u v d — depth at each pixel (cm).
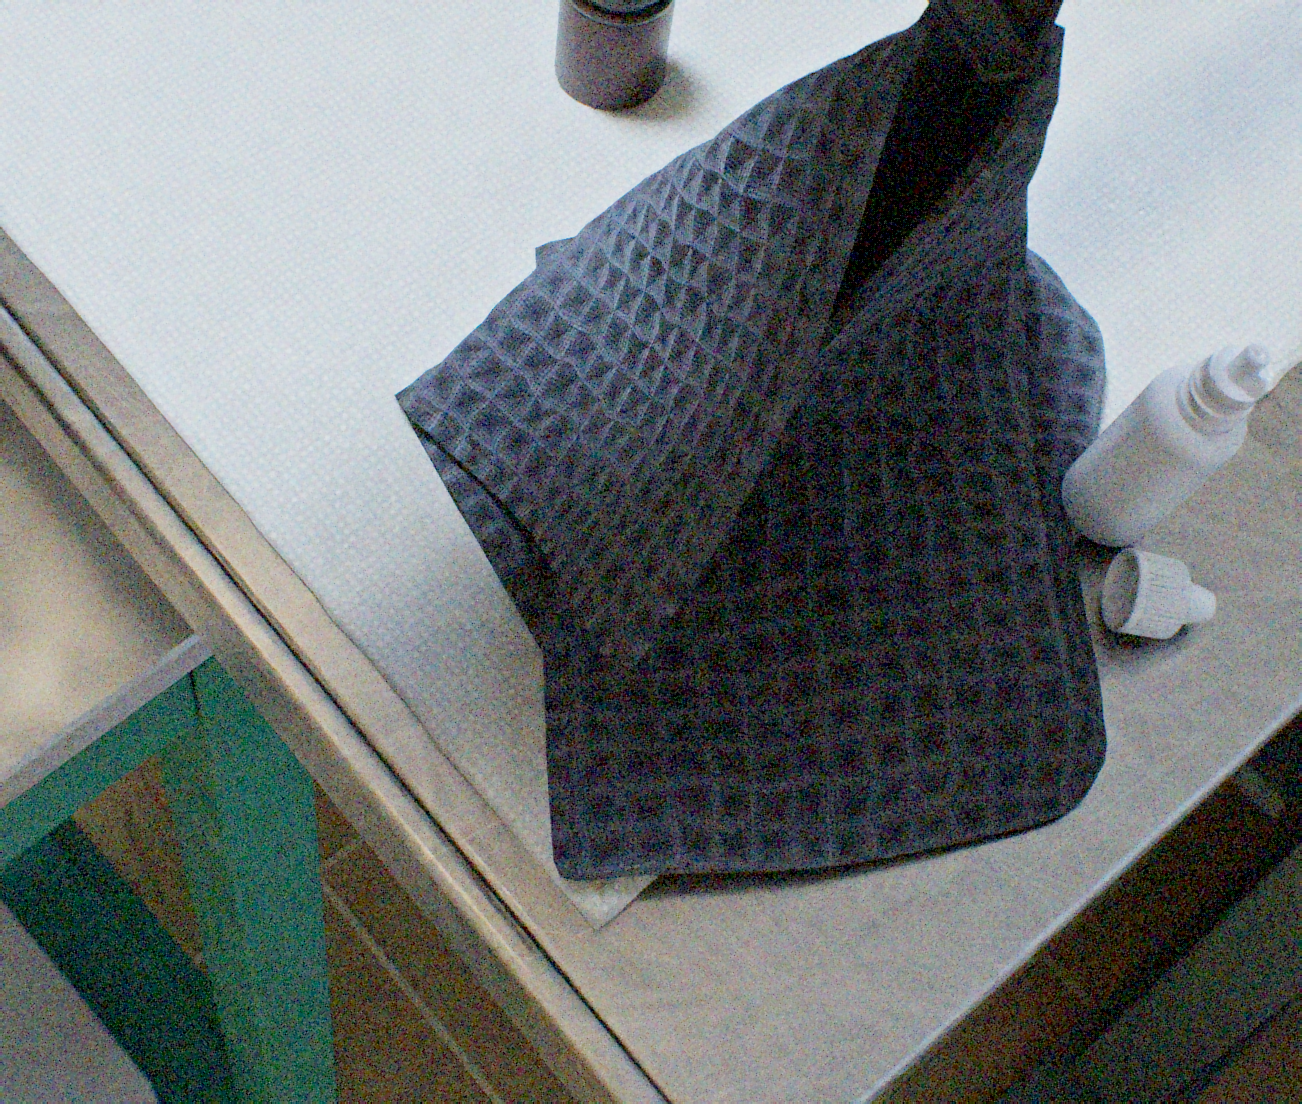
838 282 35.4
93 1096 94.6
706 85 51.7
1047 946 130.1
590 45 49.1
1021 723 41.2
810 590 42.5
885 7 53.8
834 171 35.0
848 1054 39.7
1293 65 54.3
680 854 40.3
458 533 44.5
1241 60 54.2
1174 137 52.6
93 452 44.8
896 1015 40.2
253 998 79.2
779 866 40.7
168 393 45.6
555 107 50.9
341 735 42.0
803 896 41.2
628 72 49.7
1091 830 42.6
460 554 44.2
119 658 52.5
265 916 72.9
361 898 126.9
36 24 50.7
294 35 51.1
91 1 51.1
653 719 41.5
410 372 46.5
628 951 40.3
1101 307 49.4
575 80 50.4
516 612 43.7
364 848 128.6
